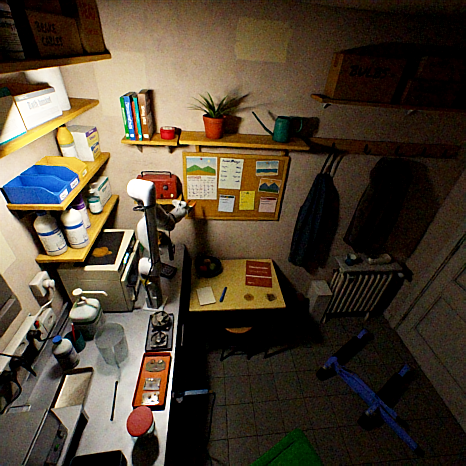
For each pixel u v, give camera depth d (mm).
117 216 1793
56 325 1267
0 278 617
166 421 1051
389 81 1324
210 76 1358
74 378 1152
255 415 1874
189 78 1353
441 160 1816
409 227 2165
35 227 1080
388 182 1782
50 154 1263
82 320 1211
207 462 1645
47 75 1018
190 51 1284
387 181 1785
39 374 1144
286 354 2273
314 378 2123
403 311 2430
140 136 1344
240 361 2188
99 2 1148
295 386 2060
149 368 1208
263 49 1312
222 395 1962
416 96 1381
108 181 1593
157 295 1424
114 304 1397
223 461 1656
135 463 944
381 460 1735
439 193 1987
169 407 1092
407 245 2292
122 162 1575
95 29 1112
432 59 1291
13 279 1024
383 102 1382
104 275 1265
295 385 2066
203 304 1720
